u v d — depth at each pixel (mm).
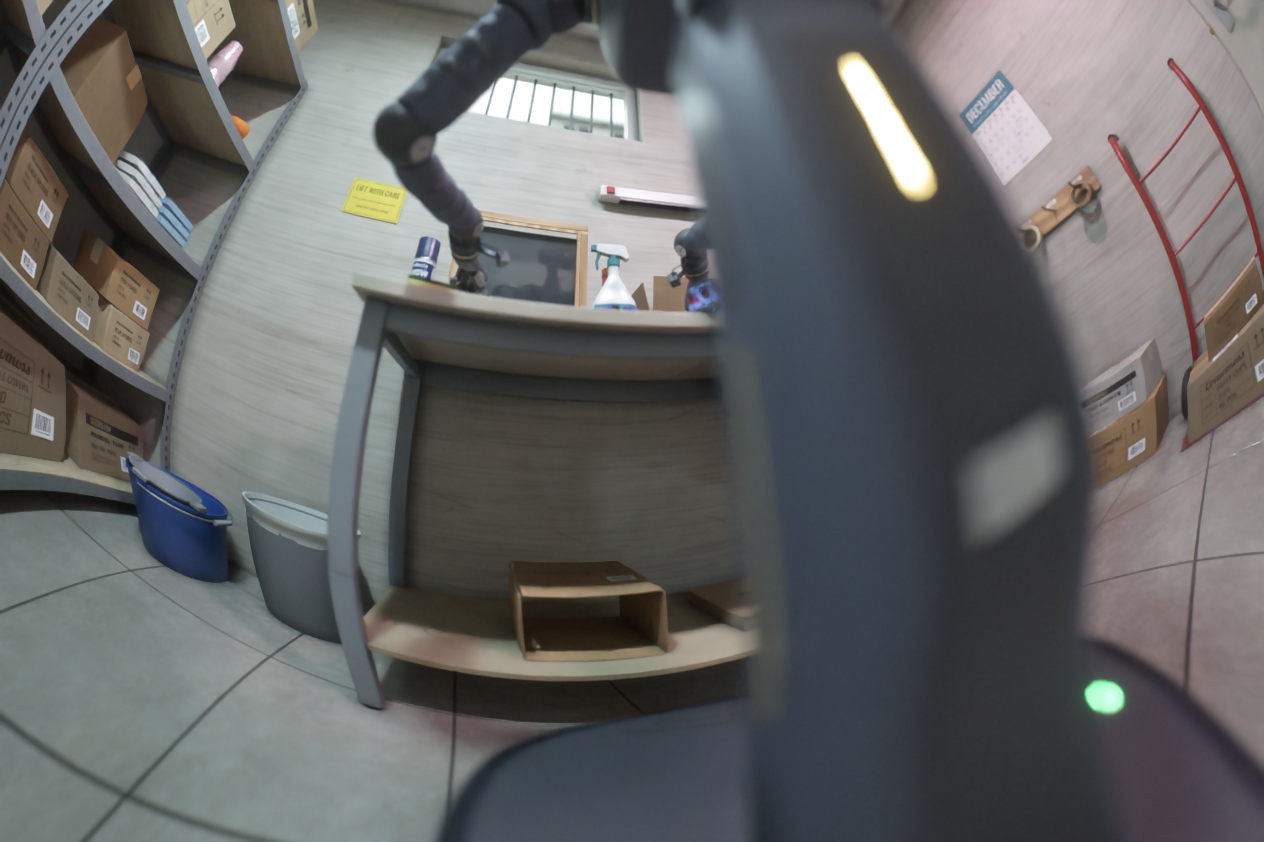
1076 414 76
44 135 384
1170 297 514
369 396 489
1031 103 1345
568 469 873
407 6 2047
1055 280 1052
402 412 813
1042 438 74
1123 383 479
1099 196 964
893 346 115
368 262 1124
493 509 737
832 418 105
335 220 1176
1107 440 398
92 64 467
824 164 174
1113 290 787
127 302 497
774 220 166
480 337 620
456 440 849
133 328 488
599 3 667
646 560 708
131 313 501
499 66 614
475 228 775
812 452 102
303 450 662
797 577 72
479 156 1547
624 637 361
